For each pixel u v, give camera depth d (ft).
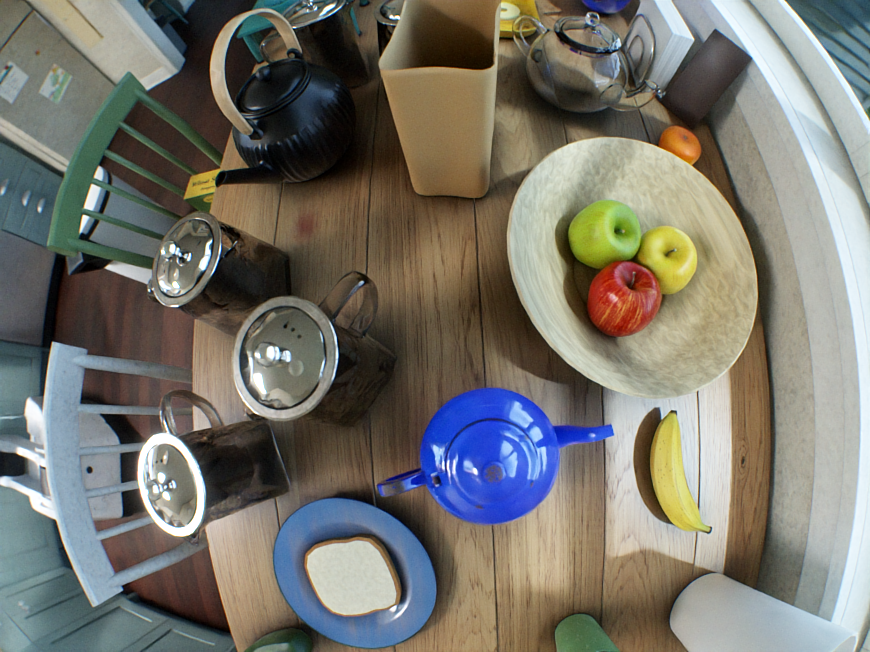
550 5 1.442
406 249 1.309
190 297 0.830
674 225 1.207
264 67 0.804
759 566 1.202
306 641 1.079
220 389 1.269
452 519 1.233
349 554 1.166
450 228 1.315
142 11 2.448
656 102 1.376
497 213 1.319
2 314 2.435
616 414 1.260
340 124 1.075
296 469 1.246
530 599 1.207
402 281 1.299
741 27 0.920
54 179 3.091
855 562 0.732
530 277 1.087
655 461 1.164
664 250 1.093
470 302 1.292
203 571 3.541
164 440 0.797
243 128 0.867
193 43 4.326
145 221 2.666
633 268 1.066
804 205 0.975
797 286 1.145
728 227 1.064
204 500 0.785
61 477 0.944
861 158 0.790
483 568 1.218
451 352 1.278
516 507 0.950
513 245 1.021
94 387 3.731
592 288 1.118
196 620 3.470
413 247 1.309
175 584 3.512
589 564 1.217
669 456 1.133
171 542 3.565
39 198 2.848
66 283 3.883
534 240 1.139
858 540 0.740
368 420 1.263
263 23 1.147
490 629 1.197
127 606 2.983
